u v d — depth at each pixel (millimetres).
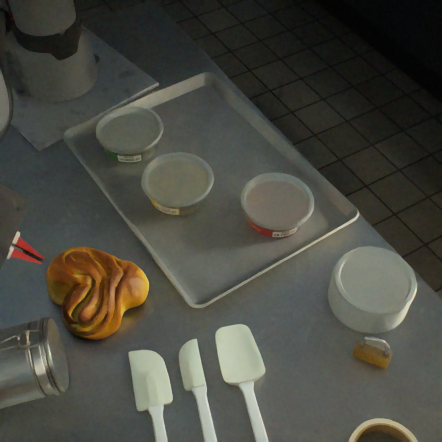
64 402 866
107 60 1323
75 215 1073
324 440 837
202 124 1212
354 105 2584
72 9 1152
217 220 1065
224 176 1128
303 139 2457
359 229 1059
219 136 1192
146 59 1342
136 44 1375
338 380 890
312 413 860
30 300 968
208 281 988
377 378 892
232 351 902
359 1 2783
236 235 1045
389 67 2741
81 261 958
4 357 793
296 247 1031
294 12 2996
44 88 1221
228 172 1134
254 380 877
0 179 1123
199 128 1205
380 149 2426
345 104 2587
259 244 1034
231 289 953
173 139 1186
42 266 1007
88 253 968
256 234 1047
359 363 906
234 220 1065
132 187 1109
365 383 887
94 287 931
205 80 1280
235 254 1021
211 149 1170
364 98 2612
